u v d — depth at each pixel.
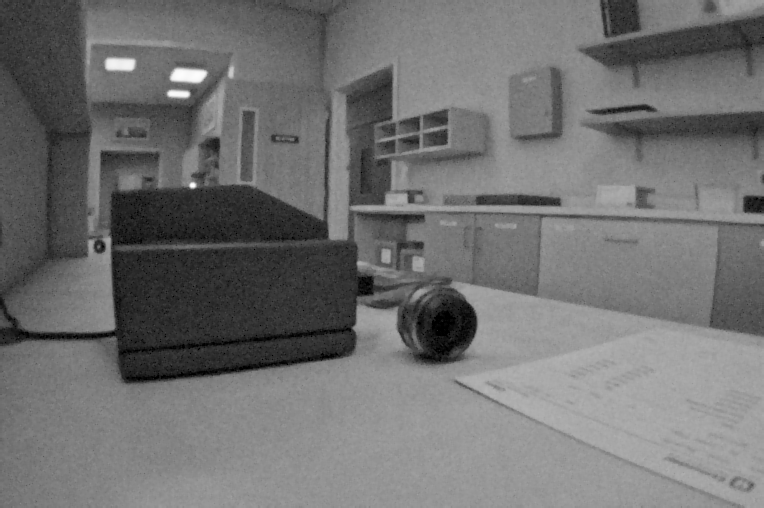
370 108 6.499
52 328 0.364
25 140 0.623
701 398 0.233
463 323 0.349
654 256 1.475
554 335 0.413
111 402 0.229
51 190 0.942
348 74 4.186
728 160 1.547
